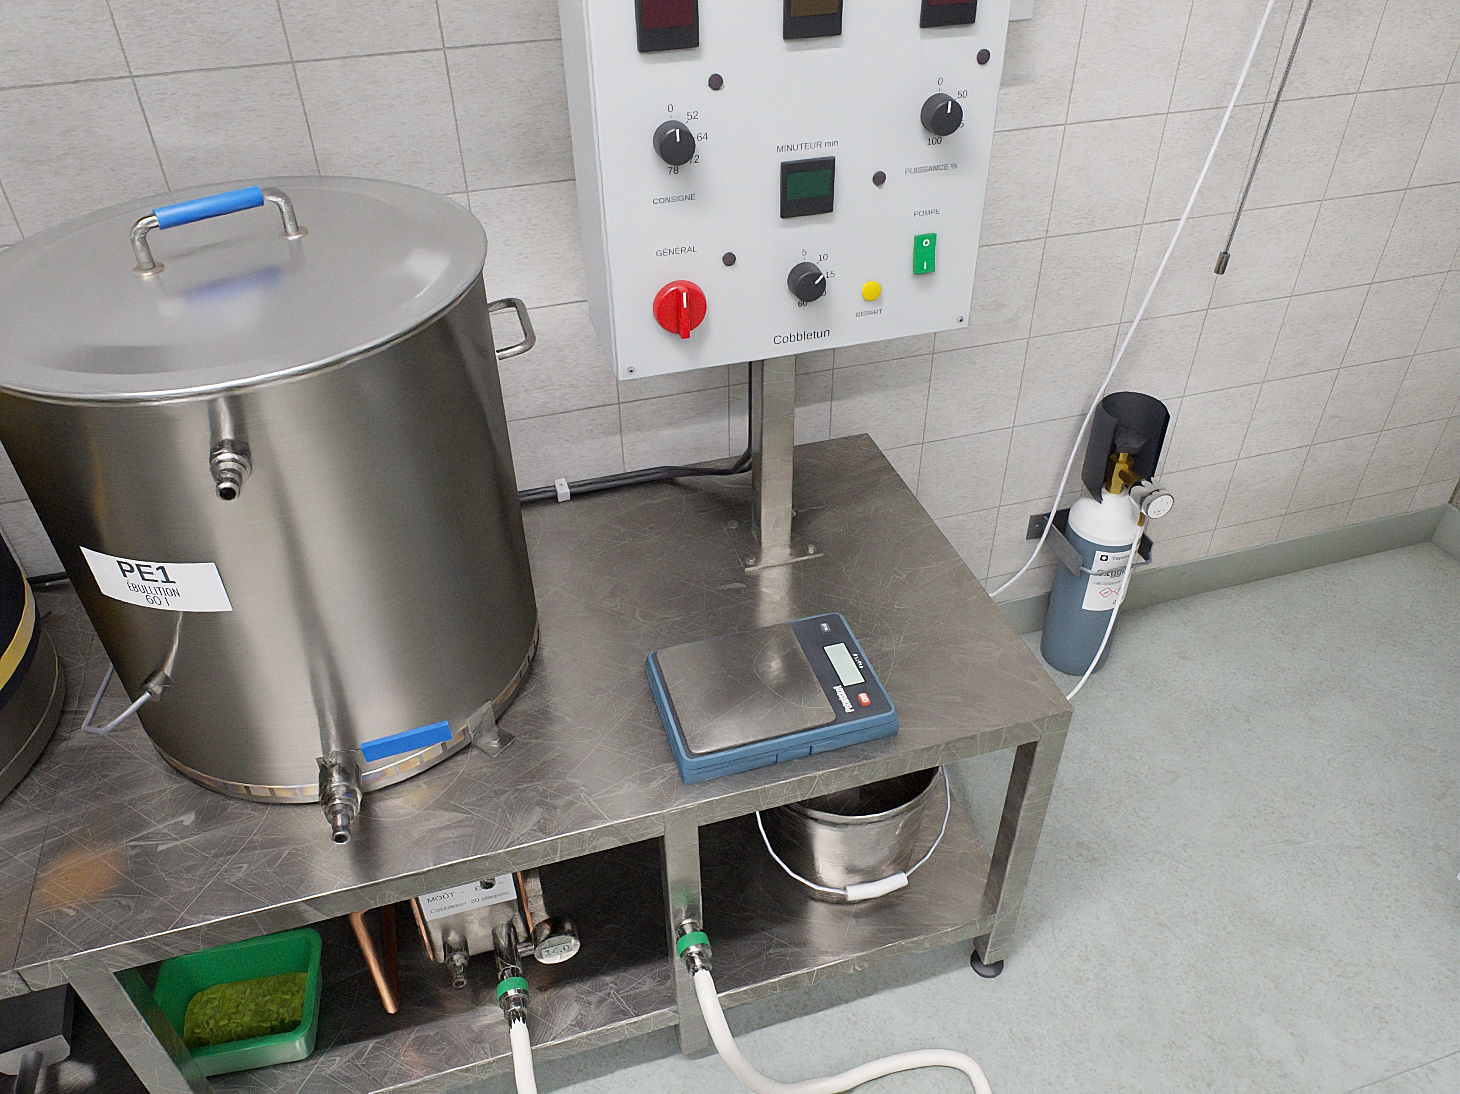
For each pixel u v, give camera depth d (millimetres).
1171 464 1793
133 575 860
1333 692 1812
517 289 1287
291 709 950
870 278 1069
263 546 845
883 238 1047
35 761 1071
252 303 831
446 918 1198
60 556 917
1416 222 1634
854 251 1047
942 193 1037
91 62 1028
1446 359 1837
